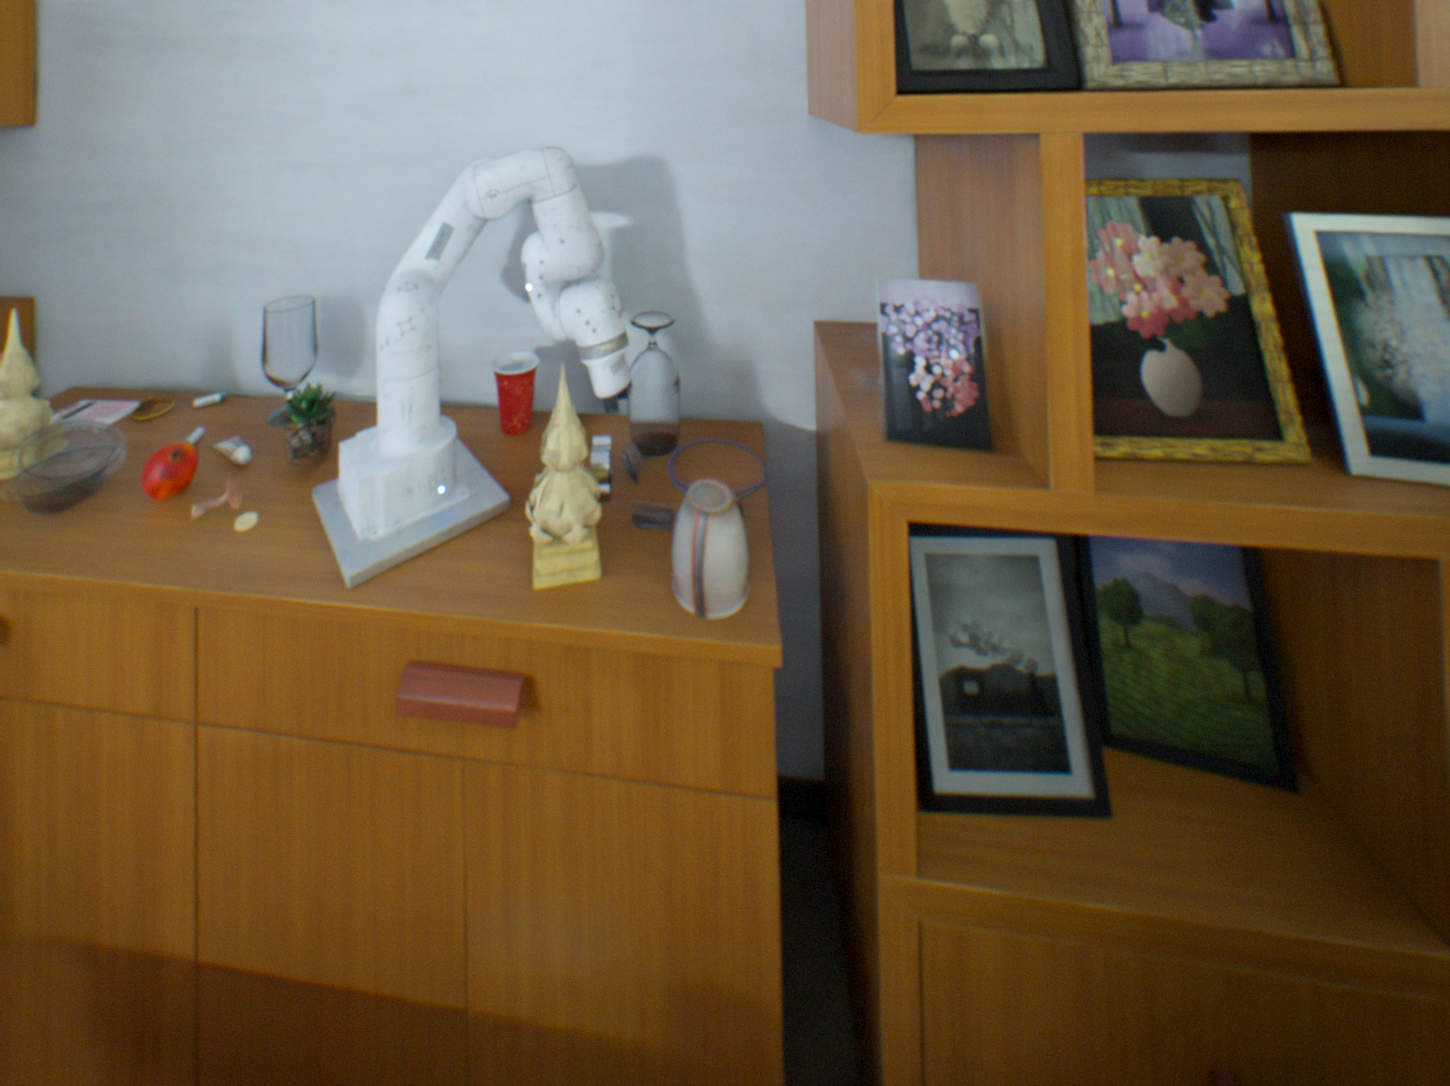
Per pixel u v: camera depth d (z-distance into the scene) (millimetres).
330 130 1184
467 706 640
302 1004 689
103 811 727
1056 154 605
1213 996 574
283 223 1193
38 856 737
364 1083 678
